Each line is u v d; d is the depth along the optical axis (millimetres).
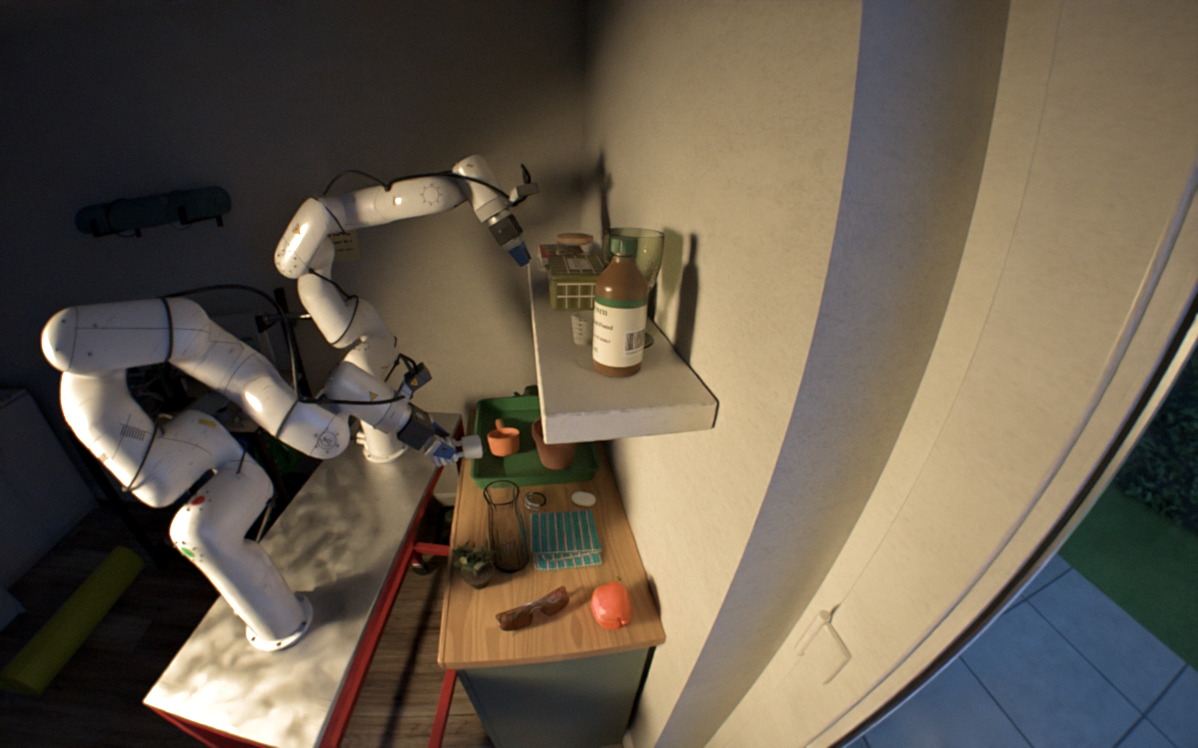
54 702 726
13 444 1084
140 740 734
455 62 1181
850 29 213
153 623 1076
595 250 1214
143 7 826
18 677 673
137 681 878
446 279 1493
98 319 320
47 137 898
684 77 491
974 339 287
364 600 634
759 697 603
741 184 386
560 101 1301
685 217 535
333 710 460
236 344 493
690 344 544
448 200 750
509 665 651
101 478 1070
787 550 423
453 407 1722
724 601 446
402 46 1122
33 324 1135
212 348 459
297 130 1158
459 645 616
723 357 451
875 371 329
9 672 666
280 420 494
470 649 612
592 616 693
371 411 619
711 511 486
